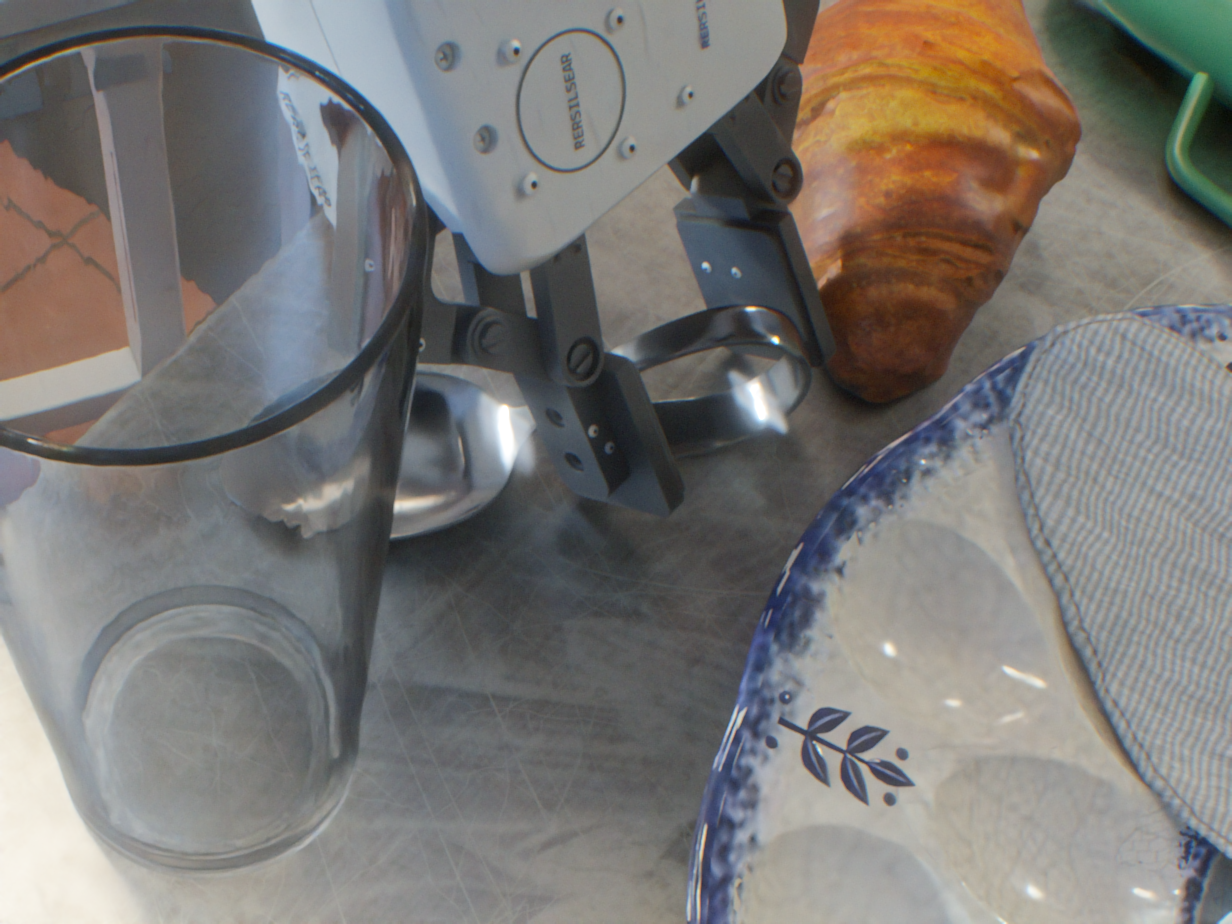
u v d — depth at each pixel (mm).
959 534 398
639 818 416
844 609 394
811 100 446
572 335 386
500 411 441
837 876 379
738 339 408
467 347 377
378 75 340
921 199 428
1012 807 393
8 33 486
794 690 382
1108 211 476
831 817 376
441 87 337
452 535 439
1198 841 391
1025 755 389
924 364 441
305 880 411
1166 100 492
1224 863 394
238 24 514
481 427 442
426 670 427
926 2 440
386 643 429
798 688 382
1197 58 475
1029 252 471
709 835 368
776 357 441
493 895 410
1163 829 390
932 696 396
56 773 418
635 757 421
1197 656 398
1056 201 477
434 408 446
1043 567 398
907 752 384
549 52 345
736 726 377
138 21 500
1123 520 401
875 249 432
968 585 401
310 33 344
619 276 464
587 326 387
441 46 334
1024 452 400
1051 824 394
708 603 434
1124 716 395
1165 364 408
